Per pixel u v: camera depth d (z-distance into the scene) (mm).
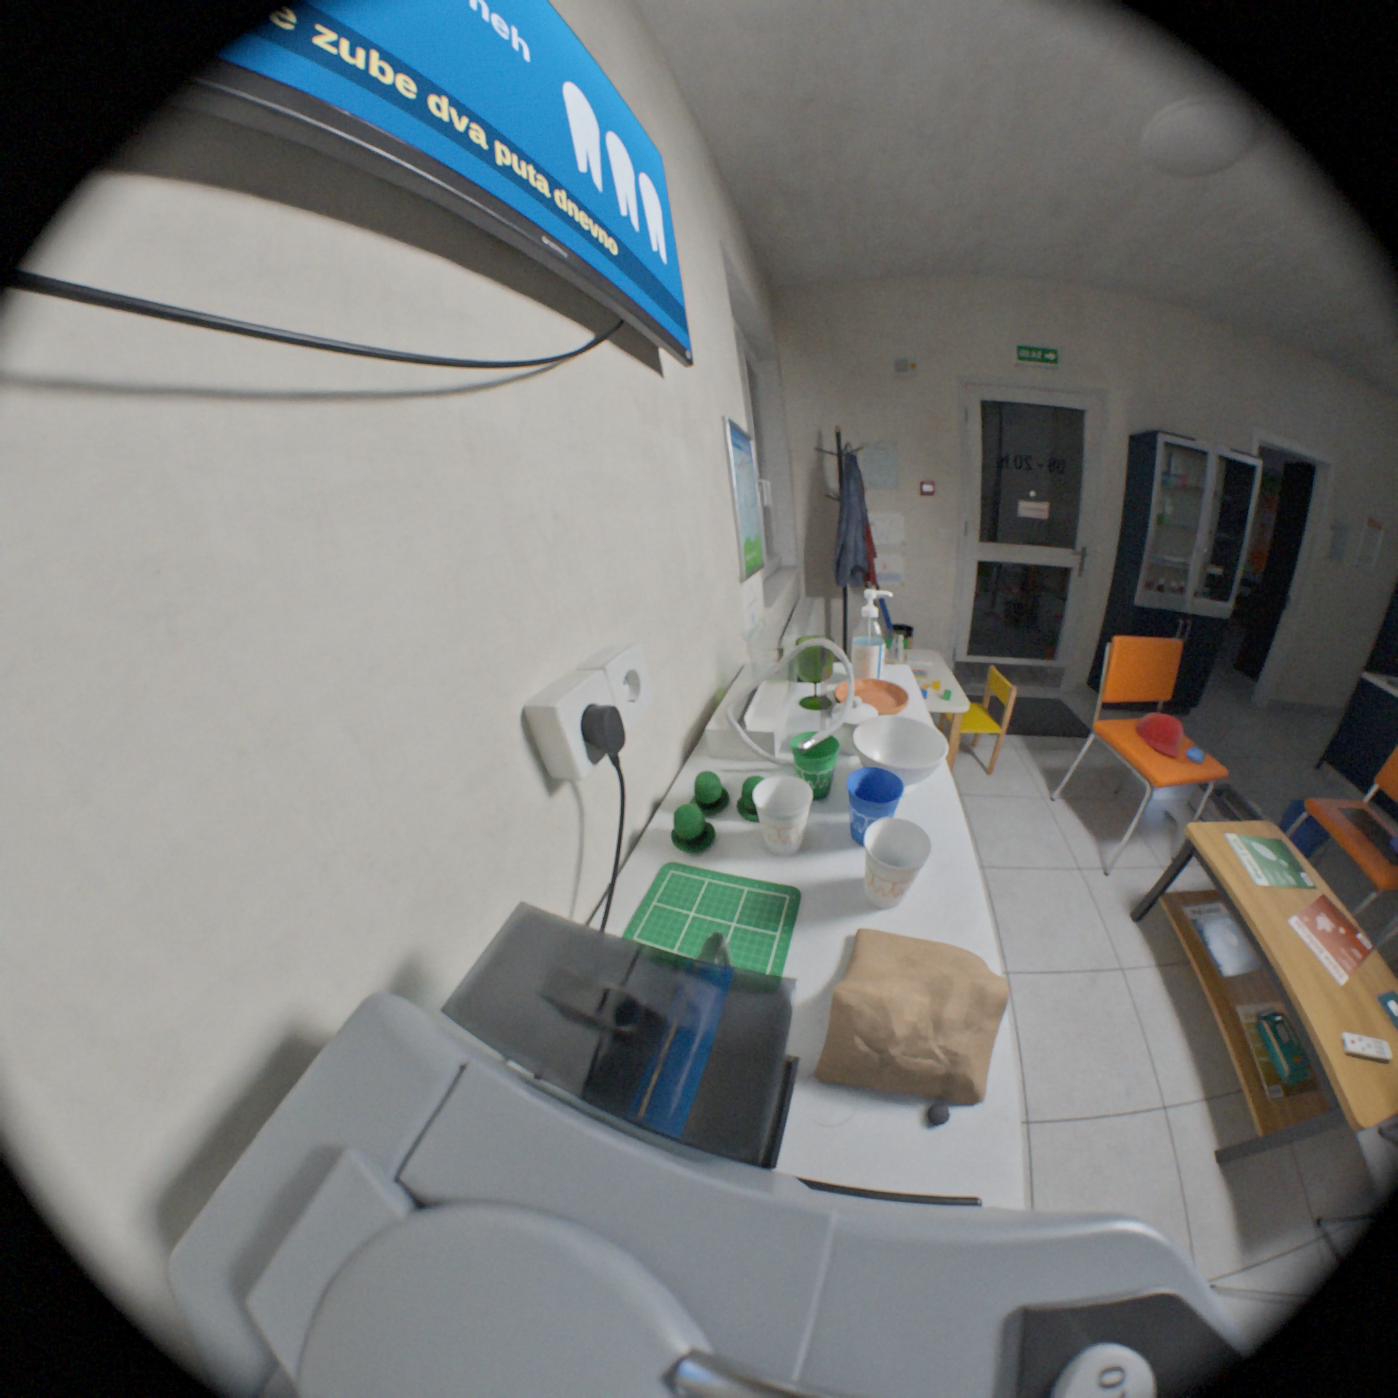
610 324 353
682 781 620
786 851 449
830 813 508
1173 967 643
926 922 339
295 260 66
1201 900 659
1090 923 900
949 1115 180
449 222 132
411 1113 66
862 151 530
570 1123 70
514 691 309
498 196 117
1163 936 738
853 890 394
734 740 636
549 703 311
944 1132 174
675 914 399
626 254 265
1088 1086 515
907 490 2023
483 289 187
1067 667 2159
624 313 301
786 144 538
